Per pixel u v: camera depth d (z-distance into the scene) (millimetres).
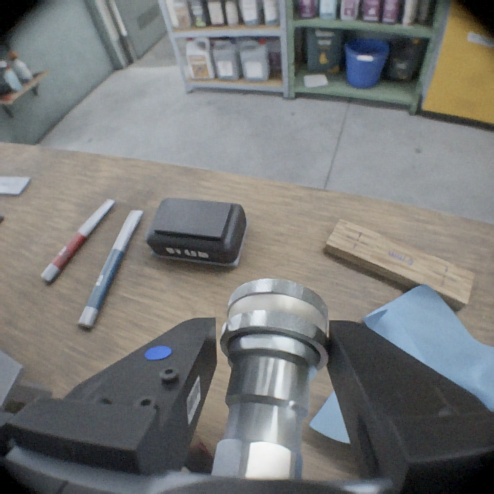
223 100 2202
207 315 321
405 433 55
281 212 385
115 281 362
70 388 295
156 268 364
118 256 367
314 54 1964
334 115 1921
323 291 318
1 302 369
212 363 129
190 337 116
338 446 238
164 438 69
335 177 1613
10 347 330
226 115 2082
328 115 1928
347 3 1460
